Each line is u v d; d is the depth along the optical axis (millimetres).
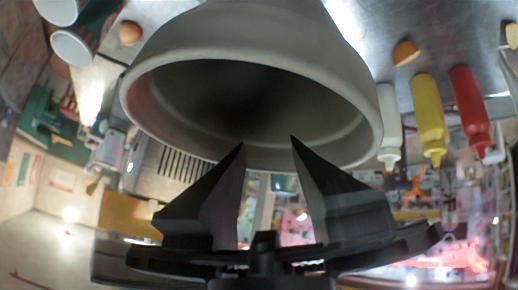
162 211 86
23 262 1064
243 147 148
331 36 104
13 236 1336
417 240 74
